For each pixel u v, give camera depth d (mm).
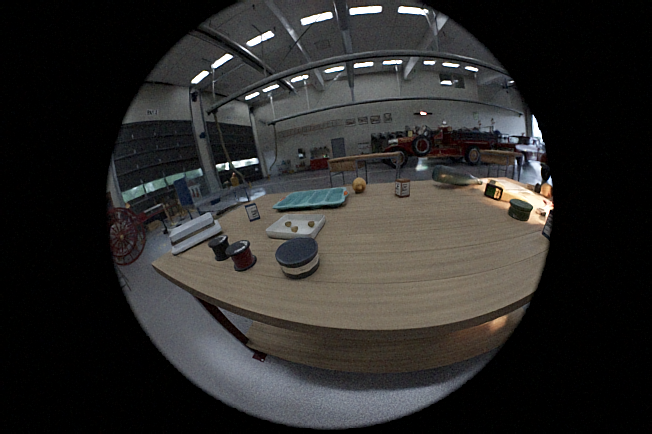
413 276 221
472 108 7061
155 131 3636
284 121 10091
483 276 172
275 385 491
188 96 4872
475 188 549
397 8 2400
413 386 400
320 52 5380
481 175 3788
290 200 773
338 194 747
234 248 295
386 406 337
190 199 2179
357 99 8685
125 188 2644
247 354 661
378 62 6530
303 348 571
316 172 9490
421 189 643
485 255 210
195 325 799
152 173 3782
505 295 123
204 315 911
